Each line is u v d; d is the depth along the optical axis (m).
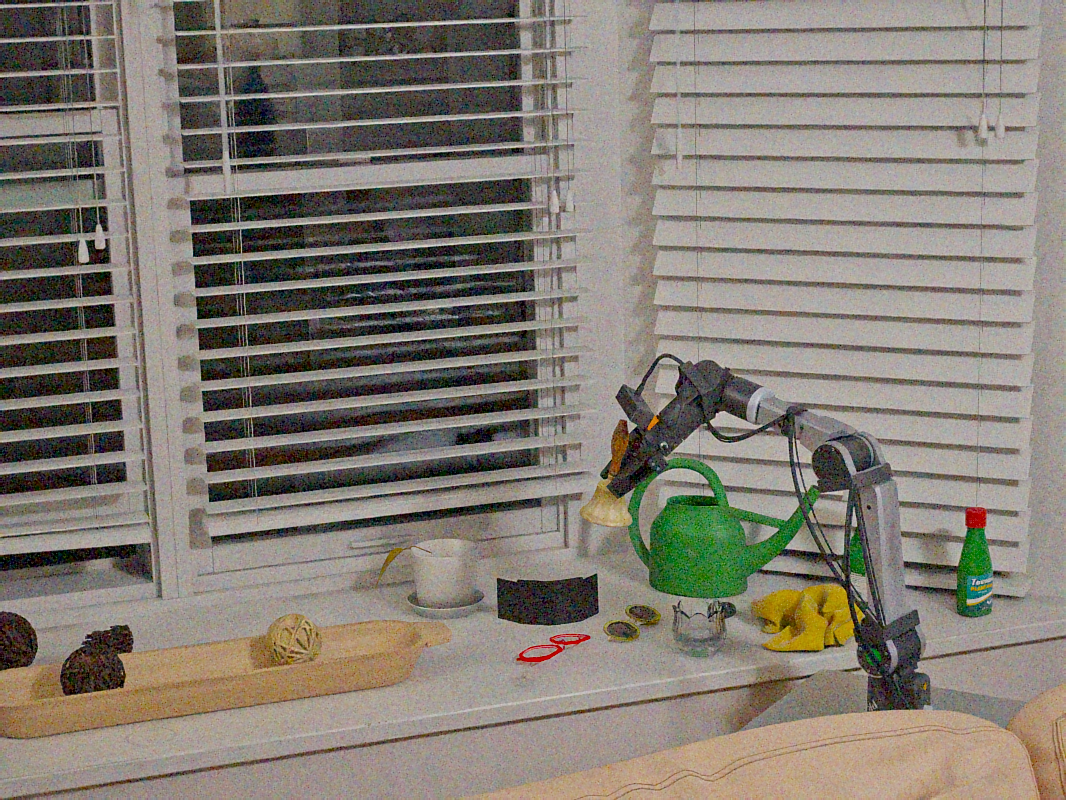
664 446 3.112
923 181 3.474
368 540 3.755
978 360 3.511
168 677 3.220
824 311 3.590
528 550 3.868
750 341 3.692
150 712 3.094
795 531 3.564
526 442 3.757
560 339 3.804
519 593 3.495
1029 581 3.563
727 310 3.699
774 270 3.622
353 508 3.645
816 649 3.310
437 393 3.677
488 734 3.158
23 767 2.943
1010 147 3.402
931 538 3.615
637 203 3.759
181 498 3.608
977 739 2.390
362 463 3.642
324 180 3.613
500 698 3.159
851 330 3.589
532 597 3.490
